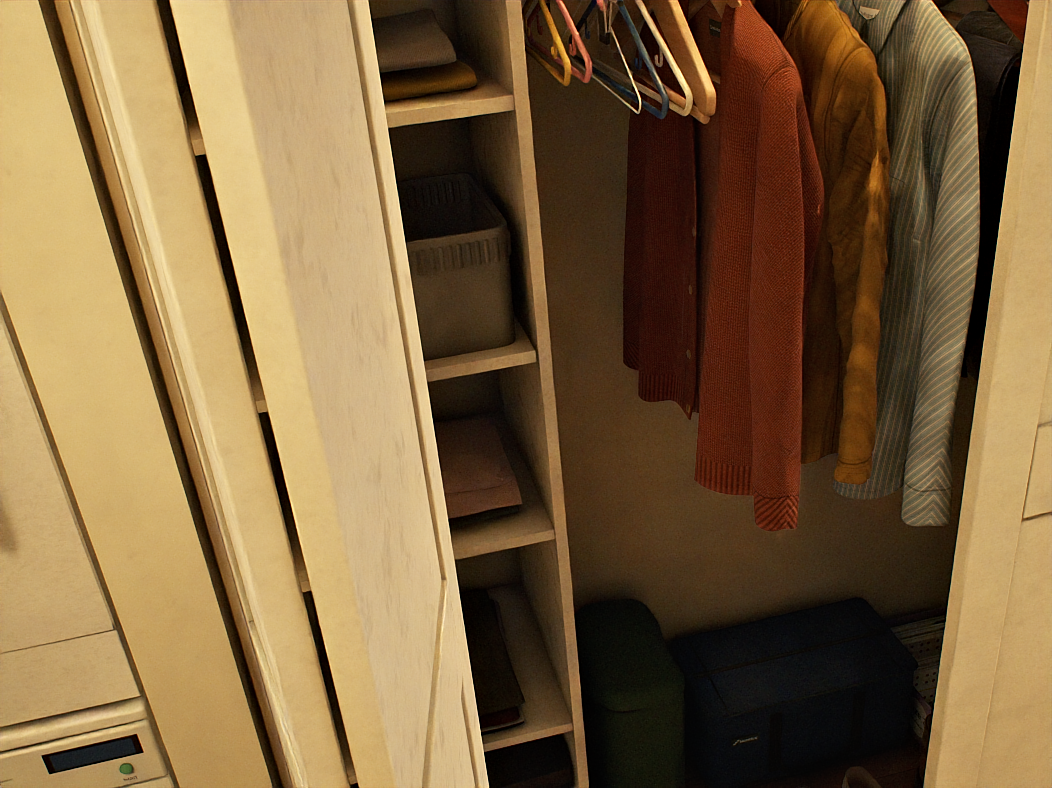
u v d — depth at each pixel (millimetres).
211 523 1119
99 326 910
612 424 1915
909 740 2159
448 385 1801
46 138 831
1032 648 1455
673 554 2091
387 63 1191
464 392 1814
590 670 1902
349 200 757
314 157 649
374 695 667
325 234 662
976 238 1171
